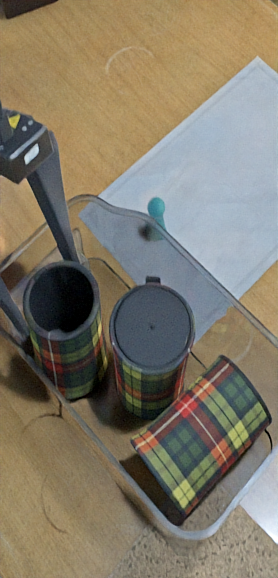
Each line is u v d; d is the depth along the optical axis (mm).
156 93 927
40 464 720
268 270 810
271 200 849
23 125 533
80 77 943
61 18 990
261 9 987
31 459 723
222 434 634
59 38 974
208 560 675
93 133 902
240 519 690
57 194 647
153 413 717
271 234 829
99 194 861
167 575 670
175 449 629
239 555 676
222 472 650
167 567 673
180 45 962
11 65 955
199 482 633
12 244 834
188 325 646
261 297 795
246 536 683
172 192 858
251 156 878
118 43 967
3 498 707
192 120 905
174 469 625
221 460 639
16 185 870
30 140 520
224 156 879
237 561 673
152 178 868
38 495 707
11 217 851
